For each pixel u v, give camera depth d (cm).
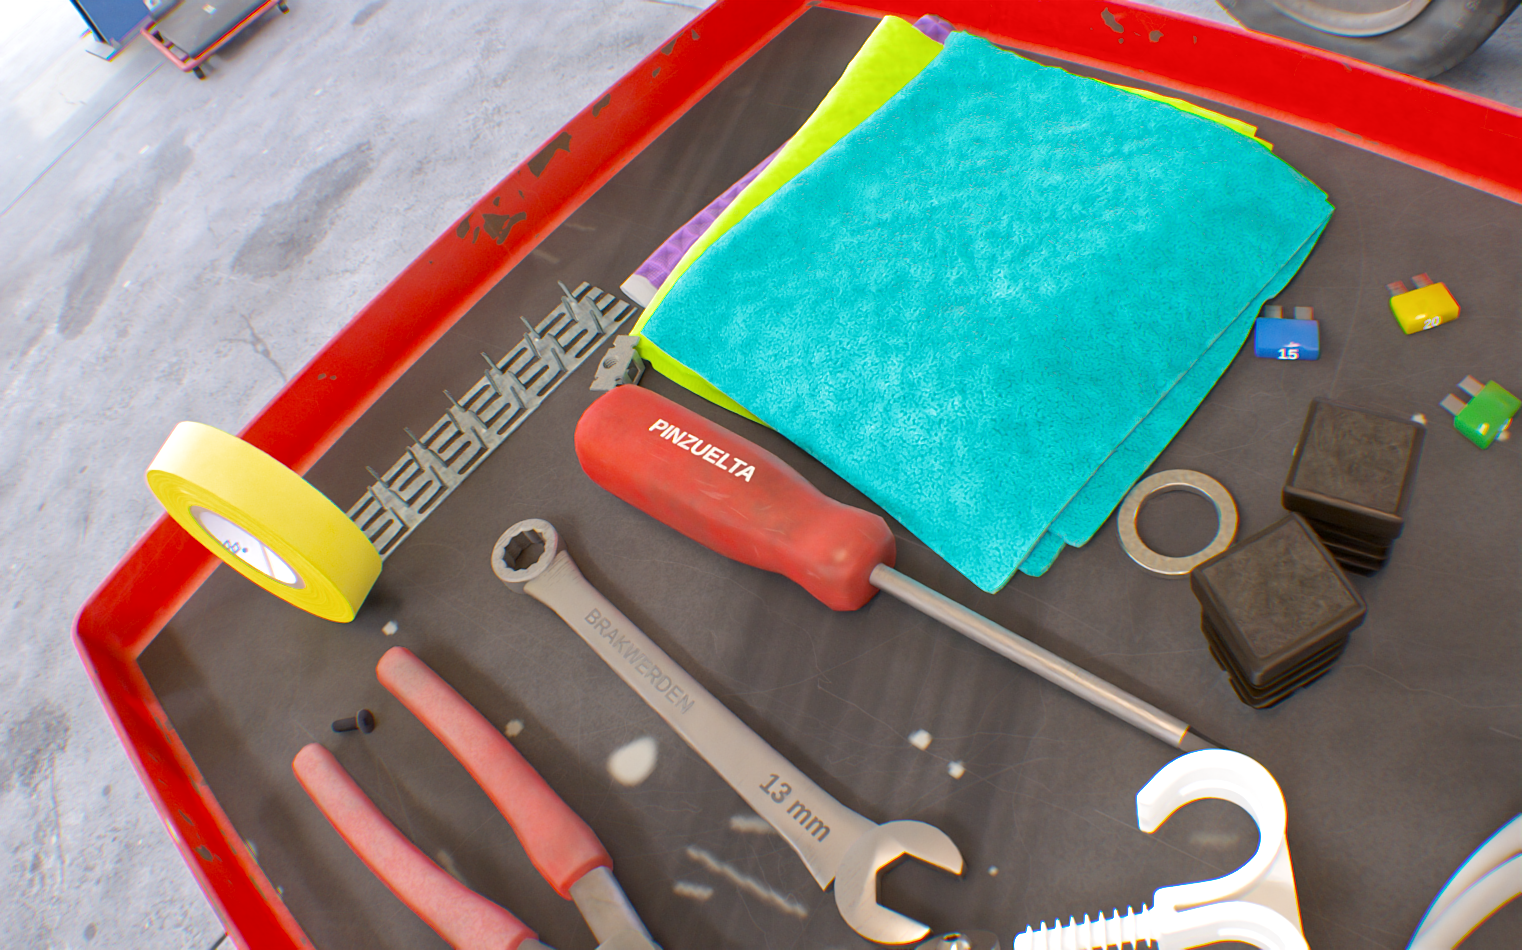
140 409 205.8
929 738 27.2
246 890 30.0
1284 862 21.2
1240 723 24.5
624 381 37.1
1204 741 24.0
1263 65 35.1
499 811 29.8
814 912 25.4
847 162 37.7
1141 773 24.7
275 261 219.3
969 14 44.0
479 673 32.9
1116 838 24.0
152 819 140.9
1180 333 30.3
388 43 269.5
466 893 27.1
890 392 31.6
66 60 426.0
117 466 196.9
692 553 33.0
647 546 33.7
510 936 25.9
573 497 35.9
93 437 207.2
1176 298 30.6
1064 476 29.0
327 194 228.5
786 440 34.4
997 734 26.6
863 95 40.3
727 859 26.9
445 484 37.8
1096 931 21.7
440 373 42.1
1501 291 28.5
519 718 31.5
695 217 40.4
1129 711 25.0
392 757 32.1
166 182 273.0
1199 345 30.1
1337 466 23.9
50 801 150.0
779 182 39.2
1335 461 24.0
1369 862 21.4
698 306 36.2
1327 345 29.7
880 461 31.5
